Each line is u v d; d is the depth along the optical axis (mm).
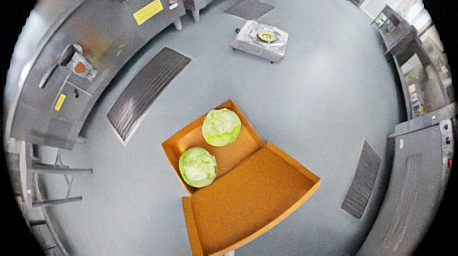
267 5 1039
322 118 675
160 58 787
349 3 1720
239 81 729
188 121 662
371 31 1262
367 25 1337
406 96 577
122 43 512
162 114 671
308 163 605
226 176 490
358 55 895
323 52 840
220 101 693
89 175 542
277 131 652
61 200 278
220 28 871
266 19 930
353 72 805
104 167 571
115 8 326
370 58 918
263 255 457
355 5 1834
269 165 442
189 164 468
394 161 449
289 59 790
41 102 178
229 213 346
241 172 475
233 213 341
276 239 488
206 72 745
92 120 656
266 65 767
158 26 650
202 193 462
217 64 762
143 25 551
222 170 596
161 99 696
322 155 615
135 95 708
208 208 390
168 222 511
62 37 167
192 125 592
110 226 453
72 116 406
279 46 686
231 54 787
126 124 653
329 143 633
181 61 793
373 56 947
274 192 345
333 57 834
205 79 731
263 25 747
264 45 681
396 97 782
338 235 453
